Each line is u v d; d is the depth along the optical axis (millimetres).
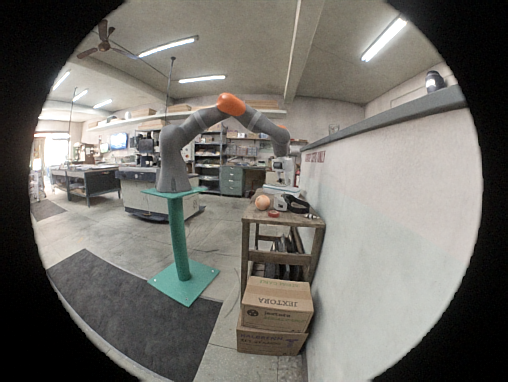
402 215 225
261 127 880
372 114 3220
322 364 330
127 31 1128
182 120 4213
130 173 1909
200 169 4358
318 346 422
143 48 1641
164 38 1543
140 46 1568
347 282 382
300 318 489
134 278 981
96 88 2403
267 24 1441
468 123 76
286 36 1651
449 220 119
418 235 178
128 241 1487
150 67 2259
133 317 638
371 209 332
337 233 514
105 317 534
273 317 508
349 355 233
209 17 1283
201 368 448
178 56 2082
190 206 2248
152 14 996
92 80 1993
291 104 3810
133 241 1511
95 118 4601
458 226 100
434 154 154
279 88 3435
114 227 1725
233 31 1593
